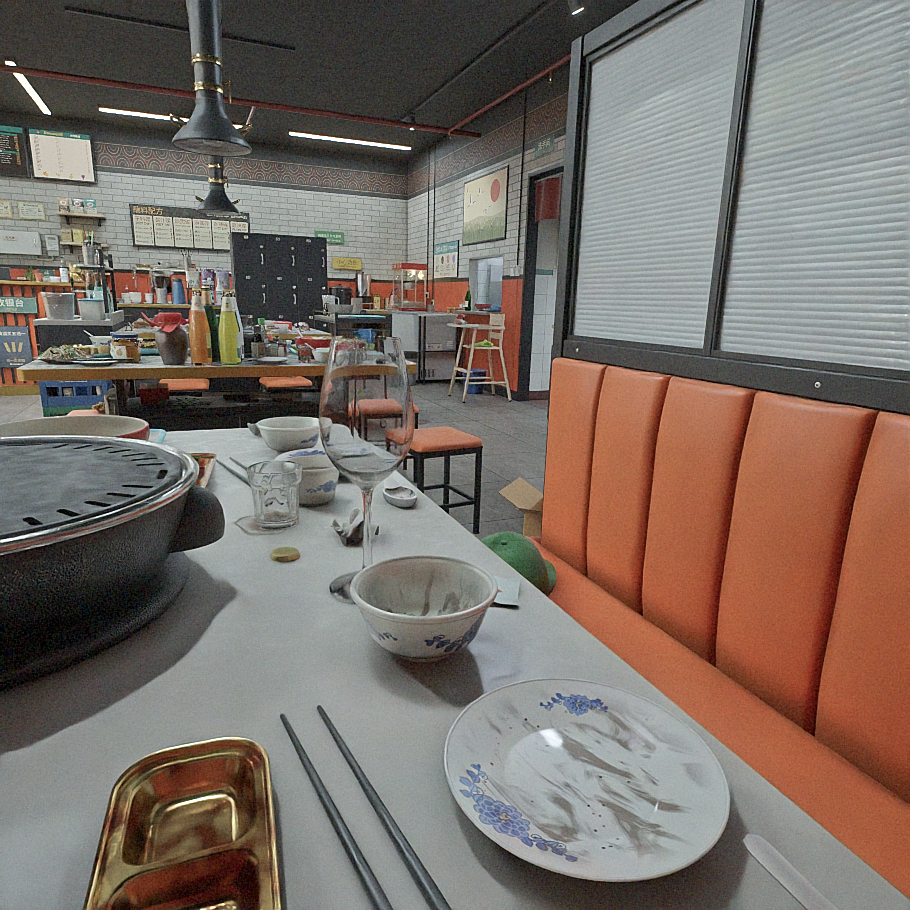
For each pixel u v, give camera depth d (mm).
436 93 6148
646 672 972
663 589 1133
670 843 297
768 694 945
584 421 1333
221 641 483
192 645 476
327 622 516
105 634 460
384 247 9397
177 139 2423
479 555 661
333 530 720
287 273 6516
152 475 543
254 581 586
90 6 4536
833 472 822
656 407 1140
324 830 314
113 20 4760
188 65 5654
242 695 419
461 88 6056
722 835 318
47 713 395
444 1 4307
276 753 366
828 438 827
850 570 807
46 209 7690
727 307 1030
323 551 660
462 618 430
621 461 1216
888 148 781
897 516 742
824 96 851
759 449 924
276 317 6576
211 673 442
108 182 7870
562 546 1451
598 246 1337
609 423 1244
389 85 6030
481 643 491
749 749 811
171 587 535
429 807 331
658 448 1124
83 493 486
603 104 1285
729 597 994
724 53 999
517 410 6085
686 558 1072
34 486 495
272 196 8640
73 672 439
